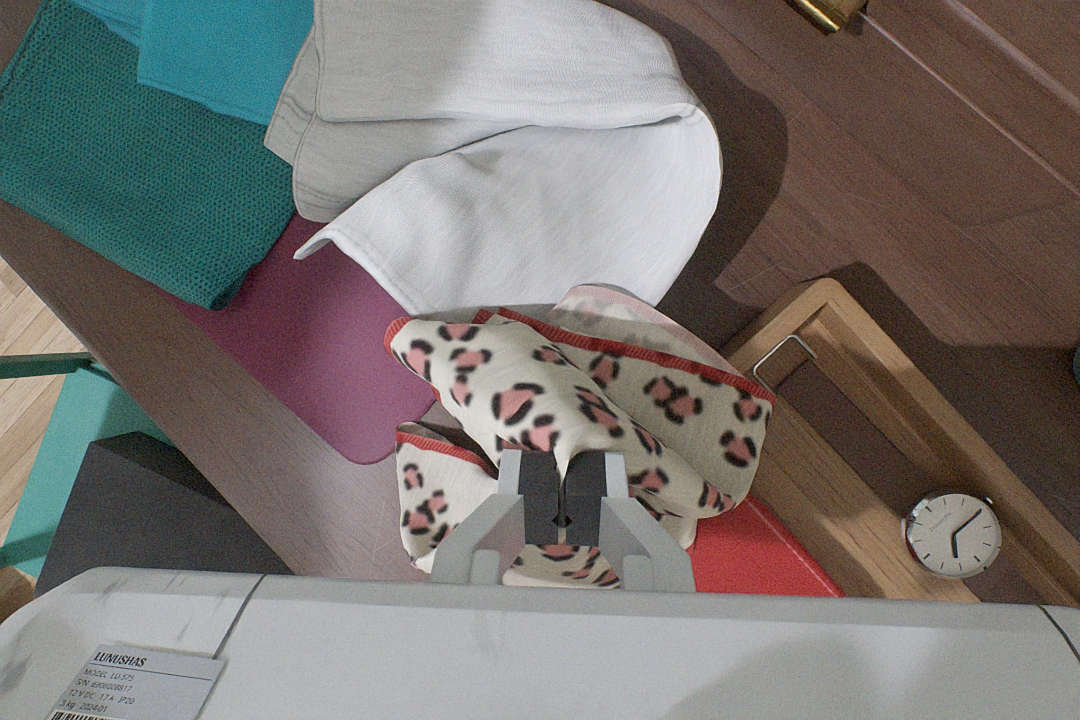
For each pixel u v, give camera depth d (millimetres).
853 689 95
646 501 204
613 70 216
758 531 231
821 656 99
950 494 234
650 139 232
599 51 218
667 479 173
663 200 228
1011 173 198
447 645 103
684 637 103
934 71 187
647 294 220
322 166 233
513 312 215
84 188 263
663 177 230
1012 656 98
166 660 101
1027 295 243
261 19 249
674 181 227
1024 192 200
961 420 218
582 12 220
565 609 108
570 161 220
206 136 263
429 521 244
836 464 245
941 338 246
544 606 108
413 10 221
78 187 262
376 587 113
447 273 202
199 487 869
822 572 230
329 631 105
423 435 264
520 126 231
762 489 248
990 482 219
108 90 267
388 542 270
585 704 94
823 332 244
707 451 218
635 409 219
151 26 237
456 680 98
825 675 97
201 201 264
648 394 219
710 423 220
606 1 256
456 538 131
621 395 218
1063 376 242
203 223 263
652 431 220
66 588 113
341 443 269
